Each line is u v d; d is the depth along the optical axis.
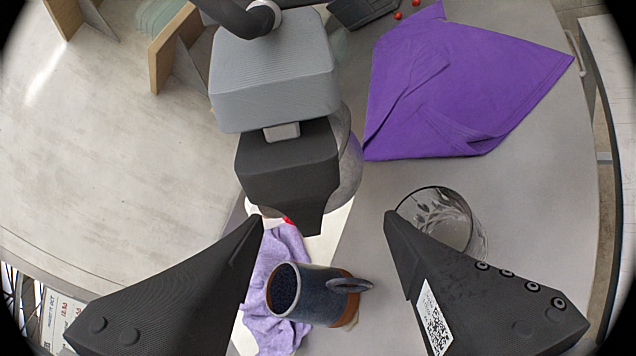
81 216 0.400
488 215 0.227
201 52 0.577
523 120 0.231
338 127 0.168
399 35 0.532
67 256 0.368
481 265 0.050
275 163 0.059
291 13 0.066
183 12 0.329
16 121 0.284
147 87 0.497
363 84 0.558
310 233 0.125
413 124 0.371
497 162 0.242
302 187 0.062
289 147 0.063
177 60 0.446
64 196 0.374
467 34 0.356
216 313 0.050
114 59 0.437
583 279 0.120
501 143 0.246
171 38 0.333
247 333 0.446
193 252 0.571
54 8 0.233
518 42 0.264
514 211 0.205
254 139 0.069
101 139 0.433
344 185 0.132
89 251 0.406
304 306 0.250
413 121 0.372
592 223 0.132
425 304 0.054
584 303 0.110
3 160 0.263
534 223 0.182
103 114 0.433
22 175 0.301
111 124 0.447
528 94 0.232
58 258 0.354
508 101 0.254
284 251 0.440
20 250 0.283
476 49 0.328
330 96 0.057
